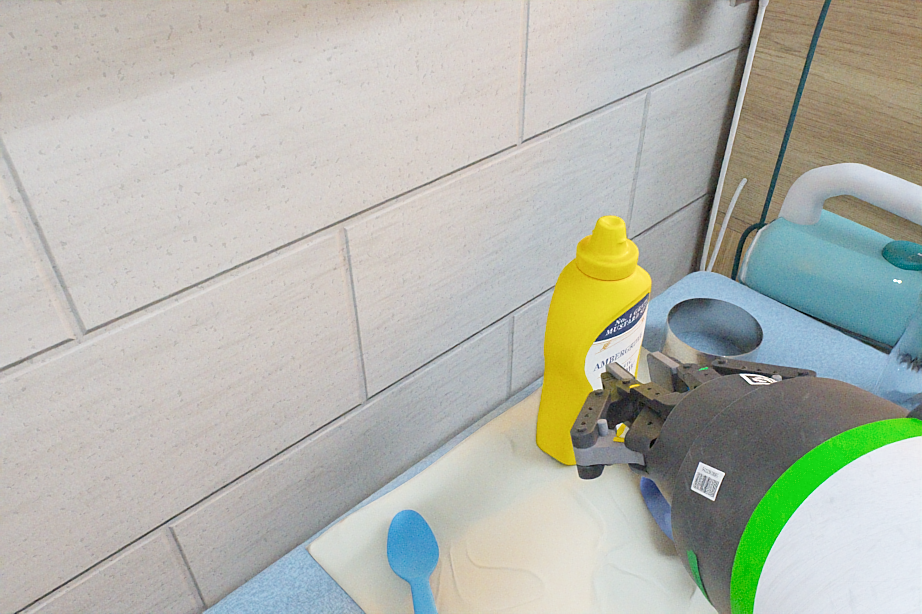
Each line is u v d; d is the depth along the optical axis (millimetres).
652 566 482
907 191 629
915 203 624
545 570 480
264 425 614
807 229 703
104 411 500
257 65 458
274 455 641
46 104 386
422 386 748
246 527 660
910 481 186
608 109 745
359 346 651
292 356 599
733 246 999
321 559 488
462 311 734
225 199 487
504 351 827
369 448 734
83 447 501
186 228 477
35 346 444
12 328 429
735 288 723
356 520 512
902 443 202
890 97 770
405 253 635
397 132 564
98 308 461
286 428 635
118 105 412
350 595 467
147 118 426
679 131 868
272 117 483
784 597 195
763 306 700
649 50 746
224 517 634
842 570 180
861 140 811
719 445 254
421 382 743
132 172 435
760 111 886
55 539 521
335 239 572
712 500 243
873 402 240
